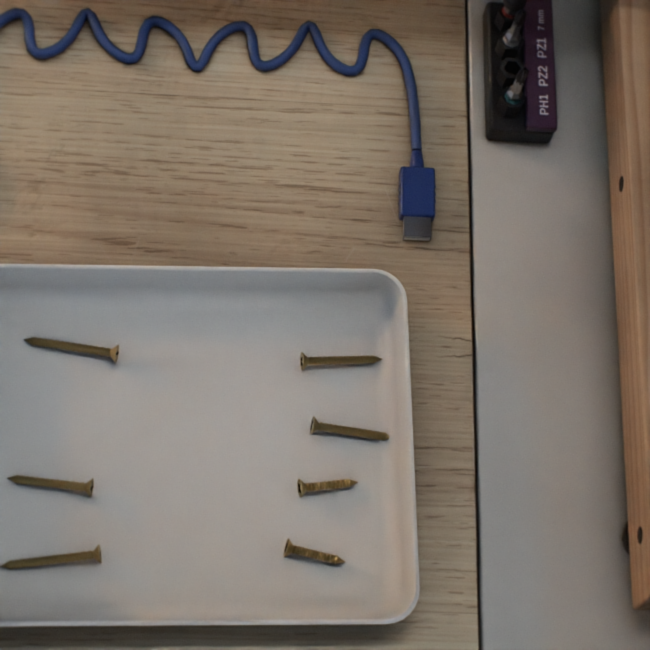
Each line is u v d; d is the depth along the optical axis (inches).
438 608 26.42
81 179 28.51
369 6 30.24
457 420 27.57
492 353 28.05
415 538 25.90
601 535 27.09
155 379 27.25
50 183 28.43
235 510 26.59
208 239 28.32
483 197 29.07
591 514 27.20
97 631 25.81
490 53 29.58
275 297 27.84
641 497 25.93
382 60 29.87
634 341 26.74
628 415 26.91
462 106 29.68
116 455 26.73
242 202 28.63
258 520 26.56
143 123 28.99
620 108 28.28
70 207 28.31
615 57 28.77
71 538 26.19
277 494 26.74
